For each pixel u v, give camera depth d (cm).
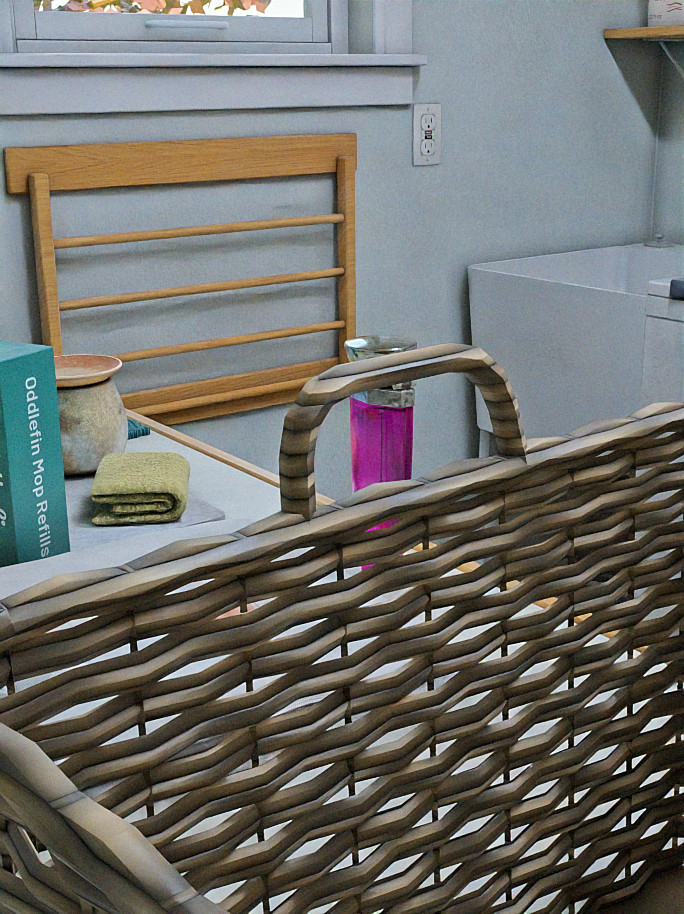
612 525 42.8
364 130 227.5
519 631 40.5
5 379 73.8
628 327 214.4
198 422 220.9
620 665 44.8
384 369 35.1
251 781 33.7
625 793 46.4
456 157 242.4
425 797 39.0
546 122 254.7
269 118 214.7
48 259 191.2
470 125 242.6
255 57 206.3
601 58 259.9
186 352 211.8
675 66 261.3
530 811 42.5
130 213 203.1
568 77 255.4
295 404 33.8
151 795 31.8
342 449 242.7
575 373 227.7
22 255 193.7
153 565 30.5
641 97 270.1
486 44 240.1
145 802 31.9
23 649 28.7
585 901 48.4
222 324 219.0
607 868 46.3
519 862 42.9
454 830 40.0
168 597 31.1
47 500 78.7
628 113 268.8
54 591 28.7
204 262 213.8
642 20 264.5
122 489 88.3
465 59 237.9
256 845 34.4
